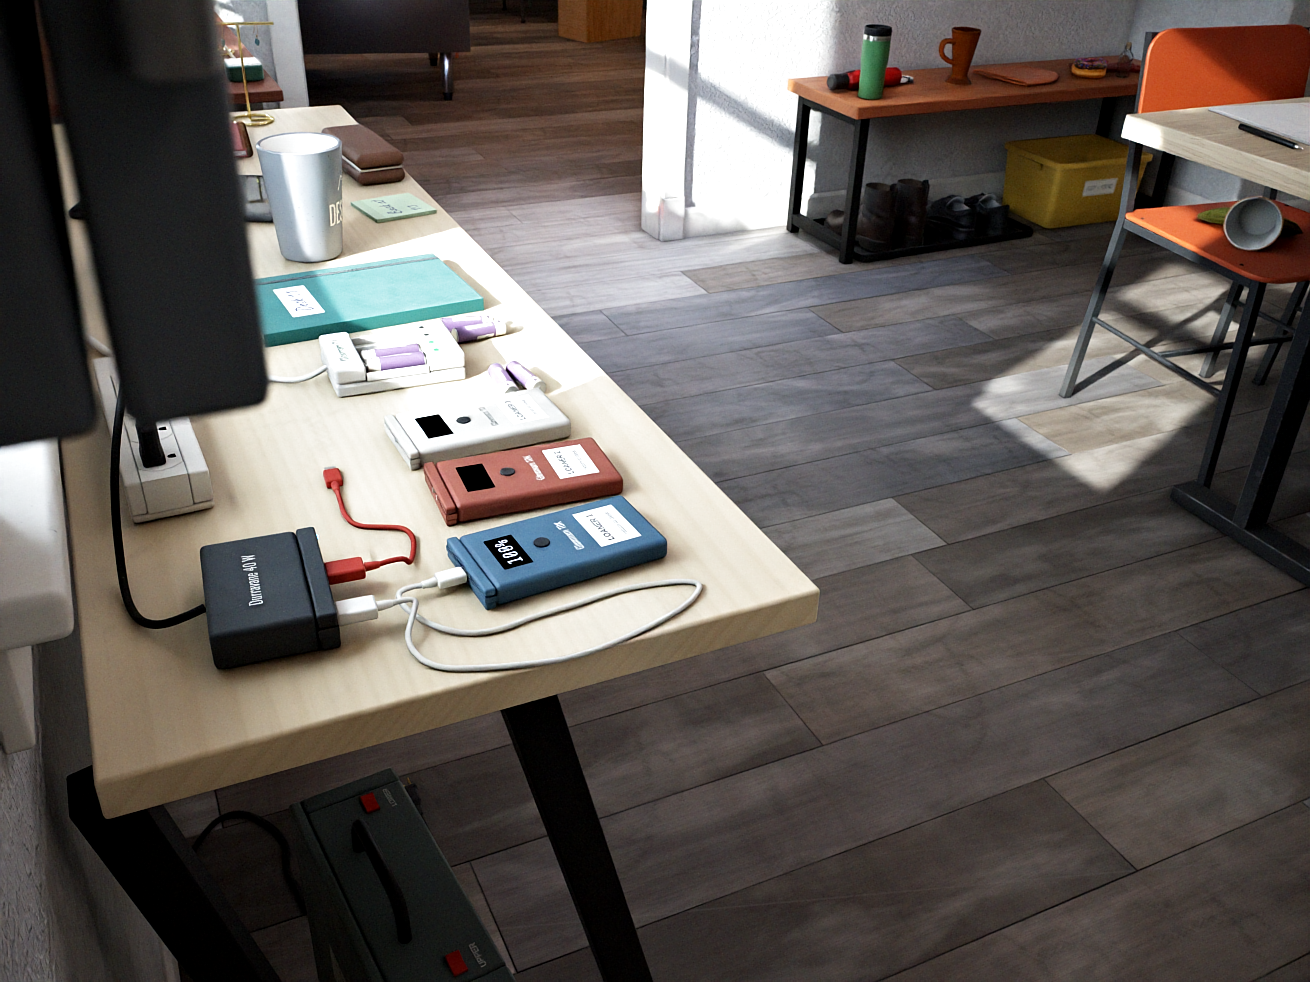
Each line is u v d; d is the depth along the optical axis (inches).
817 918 57.27
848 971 54.76
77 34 3.35
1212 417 105.41
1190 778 66.34
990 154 156.69
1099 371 113.05
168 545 31.24
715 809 63.14
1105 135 159.61
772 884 58.95
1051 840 62.05
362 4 185.98
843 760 66.64
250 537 31.69
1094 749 68.10
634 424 37.99
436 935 41.64
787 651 74.87
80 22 3.34
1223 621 79.22
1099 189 149.51
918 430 101.36
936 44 144.94
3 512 22.55
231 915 31.02
